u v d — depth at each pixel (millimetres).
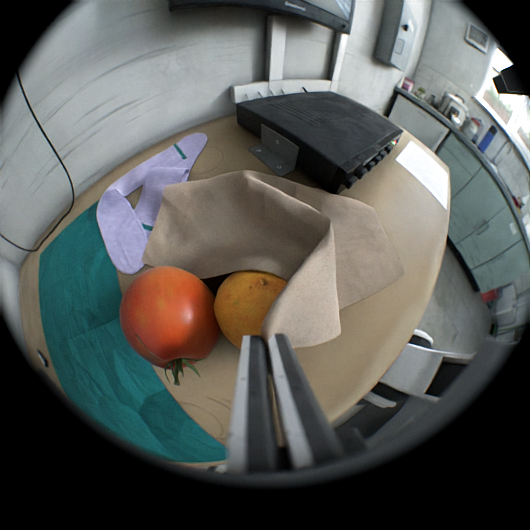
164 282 77
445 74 473
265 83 304
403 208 196
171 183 186
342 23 183
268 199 142
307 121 214
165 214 169
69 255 118
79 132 130
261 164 229
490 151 406
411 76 781
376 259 151
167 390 63
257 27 190
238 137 270
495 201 339
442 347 387
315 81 374
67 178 150
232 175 181
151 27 94
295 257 116
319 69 365
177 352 54
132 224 159
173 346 54
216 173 216
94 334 72
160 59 154
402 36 245
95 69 83
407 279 135
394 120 925
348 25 191
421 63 615
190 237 160
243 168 223
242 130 286
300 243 124
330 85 417
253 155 241
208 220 170
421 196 215
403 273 139
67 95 69
